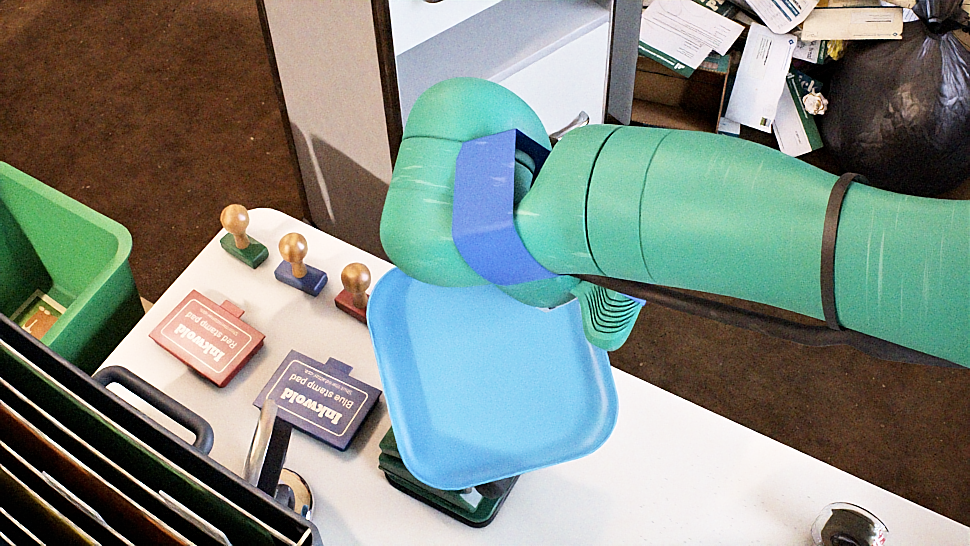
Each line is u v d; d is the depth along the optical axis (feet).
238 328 3.389
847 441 5.772
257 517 2.257
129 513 2.199
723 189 1.327
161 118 7.662
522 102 1.671
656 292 1.579
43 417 2.275
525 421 2.583
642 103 7.252
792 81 7.247
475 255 1.558
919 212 1.139
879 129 6.578
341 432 3.134
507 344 2.613
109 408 2.359
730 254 1.327
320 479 3.087
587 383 2.601
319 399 3.210
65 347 3.494
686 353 6.207
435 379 2.595
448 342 2.610
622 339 2.096
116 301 3.685
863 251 1.192
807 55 7.000
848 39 6.926
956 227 1.106
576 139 1.496
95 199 7.153
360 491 3.060
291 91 5.576
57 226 3.898
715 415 3.191
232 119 7.619
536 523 2.980
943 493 5.515
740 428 3.155
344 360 3.359
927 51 6.325
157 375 3.334
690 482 3.045
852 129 6.727
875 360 6.117
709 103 7.213
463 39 5.052
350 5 4.345
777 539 2.911
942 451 5.688
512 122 1.627
